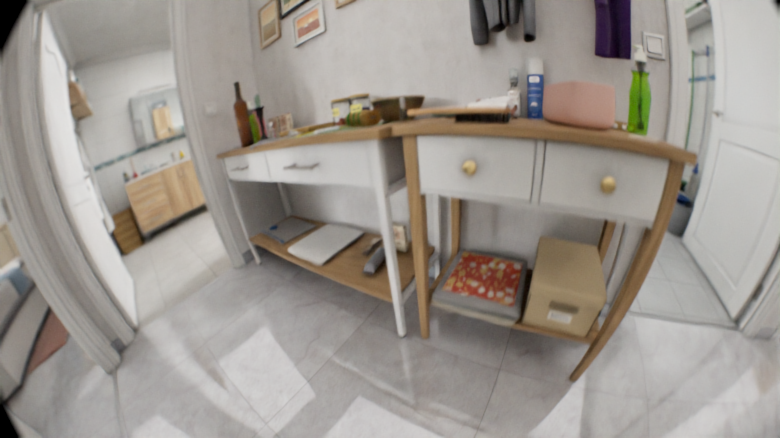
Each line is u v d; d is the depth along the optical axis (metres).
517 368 0.727
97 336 0.547
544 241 0.777
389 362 0.829
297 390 0.719
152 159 2.220
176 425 0.482
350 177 0.690
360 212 1.342
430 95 0.854
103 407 0.384
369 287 0.916
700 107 0.893
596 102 0.351
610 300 0.791
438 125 0.496
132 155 1.940
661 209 0.316
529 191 0.470
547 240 0.780
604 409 0.486
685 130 1.175
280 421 0.600
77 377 0.422
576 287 0.553
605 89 0.334
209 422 0.539
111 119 1.536
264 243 1.326
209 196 1.233
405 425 0.602
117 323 0.718
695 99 0.937
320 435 0.569
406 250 1.118
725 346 0.389
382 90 0.943
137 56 1.549
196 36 0.864
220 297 1.202
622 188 0.355
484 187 0.521
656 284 0.879
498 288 0.769
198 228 2.302
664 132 0.461
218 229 1.355
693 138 1.068
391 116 0.771
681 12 0.232
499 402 0.627
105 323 0.654
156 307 1.081
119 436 0.320
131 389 0.539
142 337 0.837
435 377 0.753
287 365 0.818
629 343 0.664
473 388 0.692
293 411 0.640
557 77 0.597
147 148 2.117
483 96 0.758
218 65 1.063
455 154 0.522
